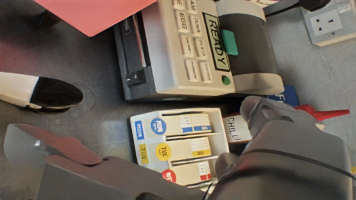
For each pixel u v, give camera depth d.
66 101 0.323
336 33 0.610
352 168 0.381
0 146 0.307
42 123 0.342
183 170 0.385
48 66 0.365
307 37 0.687
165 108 0.481
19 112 0.329
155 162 0.388
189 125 0.395
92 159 0.117
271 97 0.586
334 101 0.650
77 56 0.396
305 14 0.648
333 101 0.651
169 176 0.368
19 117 0.327
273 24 0.738
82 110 0.381
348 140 0.632
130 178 0.110
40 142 0.123
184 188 0.112
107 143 0.393
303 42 0.693
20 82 0.312
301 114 0.178
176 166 0.380
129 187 0.104
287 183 0.092
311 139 0.118
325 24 0.622
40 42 0.366
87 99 0.390
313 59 0.678
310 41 0.683
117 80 0.431
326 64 0.661
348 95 0.633
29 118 0.334
